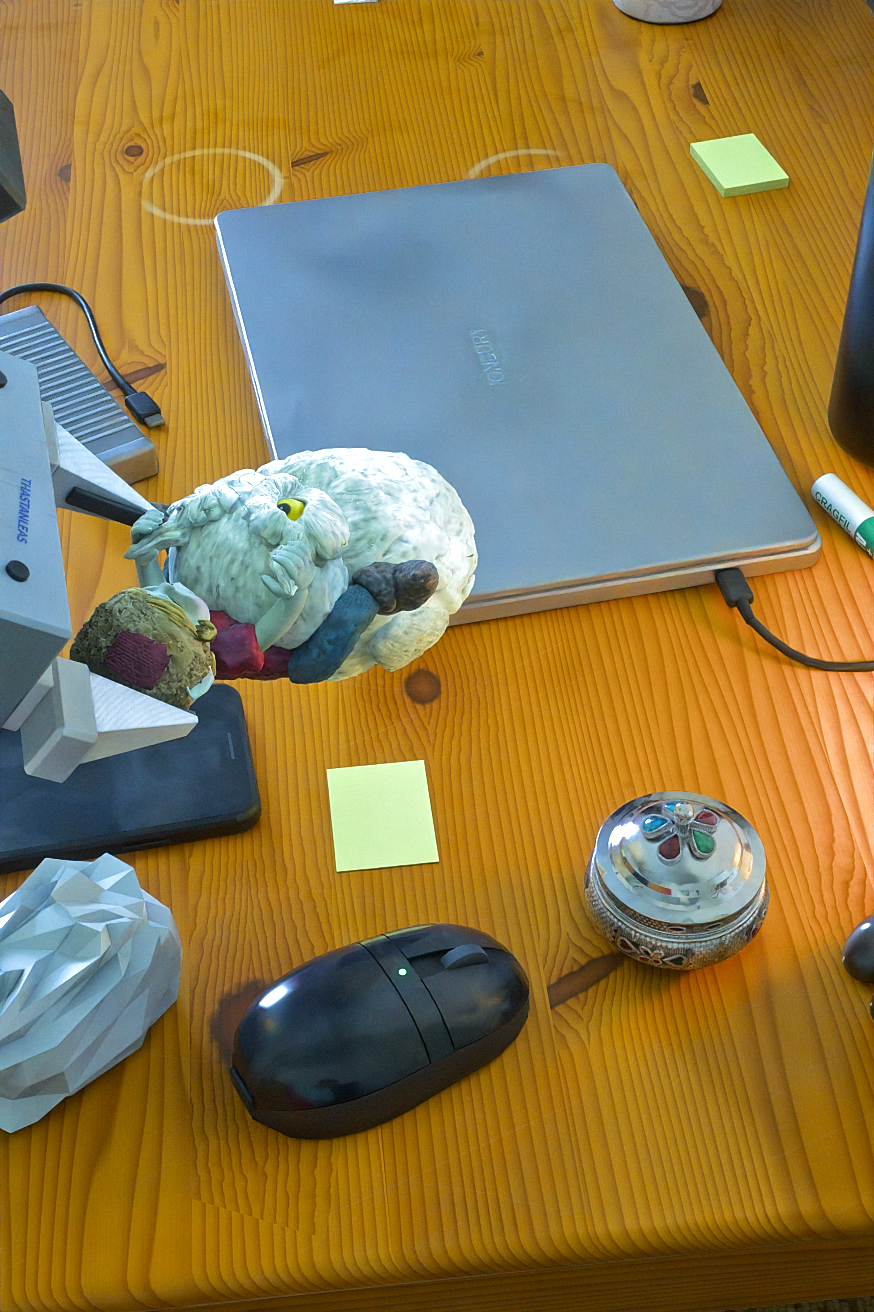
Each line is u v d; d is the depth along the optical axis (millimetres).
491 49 1125
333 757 712
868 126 1051
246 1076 589
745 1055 613
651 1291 689
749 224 979
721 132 1049
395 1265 564
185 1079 610
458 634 759
